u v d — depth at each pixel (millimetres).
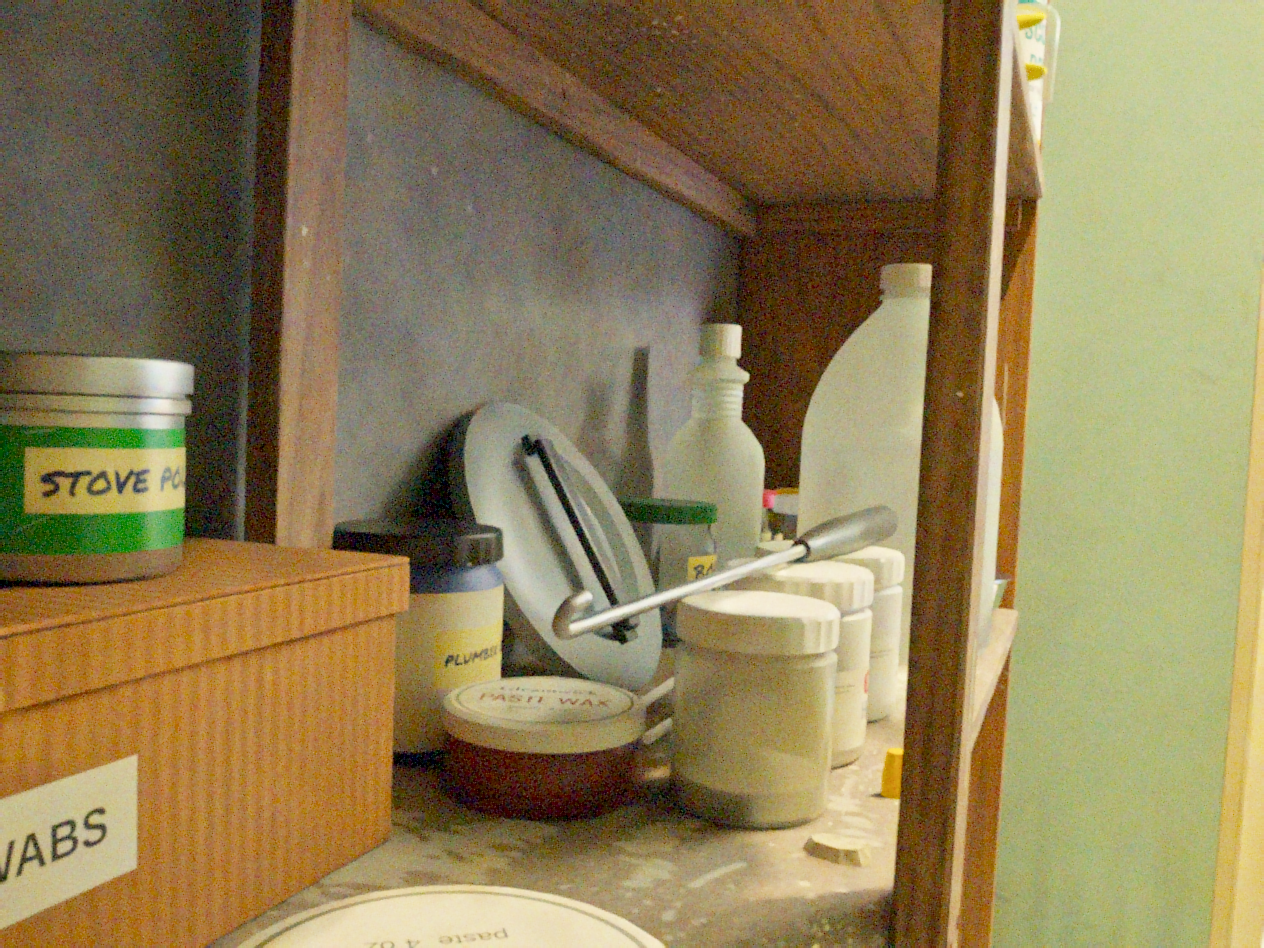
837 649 549
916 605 372
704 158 978
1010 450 1095
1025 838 1223
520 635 609
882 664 646
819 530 617
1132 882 1182
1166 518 1159
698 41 677
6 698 266
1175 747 1162
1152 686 1169
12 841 272
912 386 812
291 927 271
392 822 456
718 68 728
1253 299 1122
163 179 456
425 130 631
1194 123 1137
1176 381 1152
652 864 425
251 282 477
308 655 381
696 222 1063
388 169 601
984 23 358
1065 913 1209
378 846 430
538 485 705
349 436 584
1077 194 1183
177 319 468
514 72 679
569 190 806
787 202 1152
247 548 438
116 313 438
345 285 573
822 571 573
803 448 880
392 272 610
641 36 673
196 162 472
